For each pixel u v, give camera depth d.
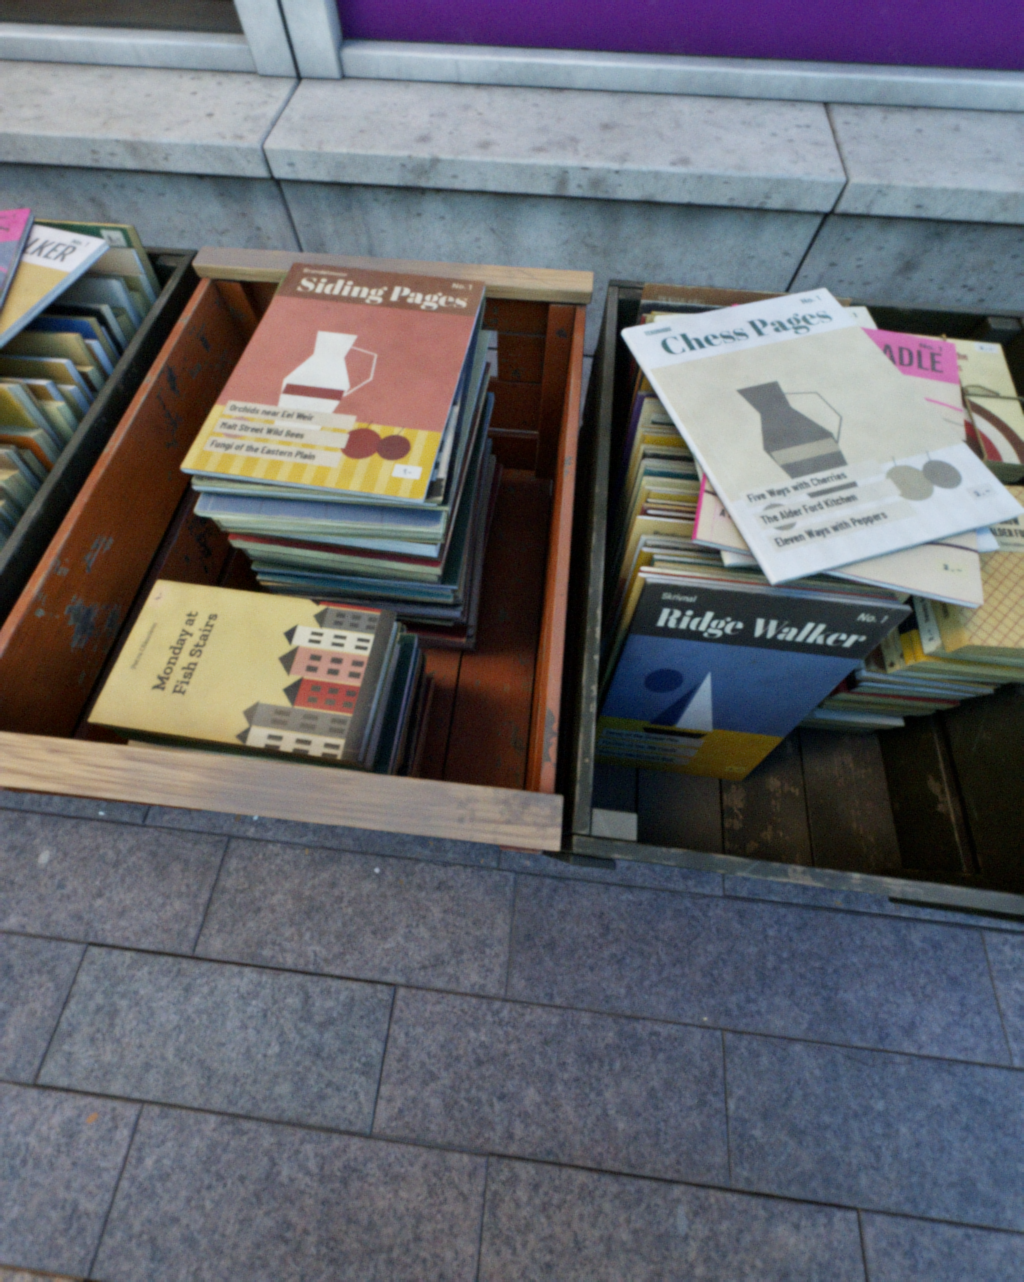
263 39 0.730
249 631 0.367
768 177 0.658
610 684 0.432
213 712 0.342
